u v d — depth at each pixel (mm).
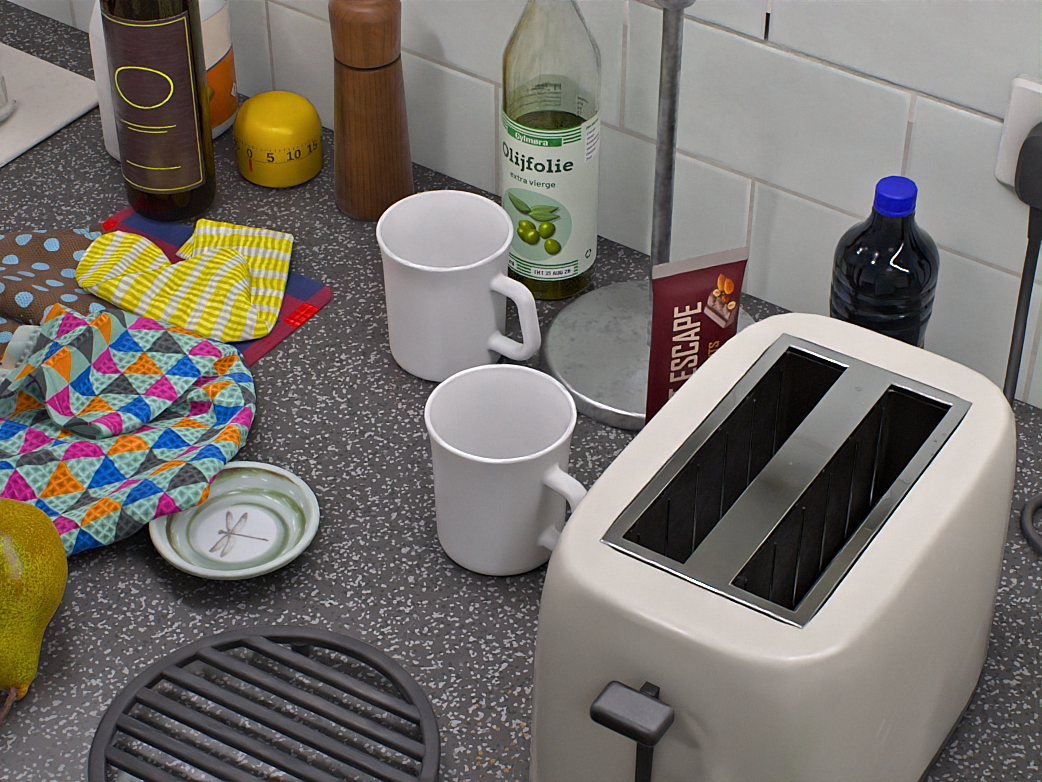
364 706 1190
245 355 1417
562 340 1412
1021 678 1206
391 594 1254
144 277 1433
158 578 1264
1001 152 1283
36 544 1192
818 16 1316
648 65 1413
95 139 1610
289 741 1171
